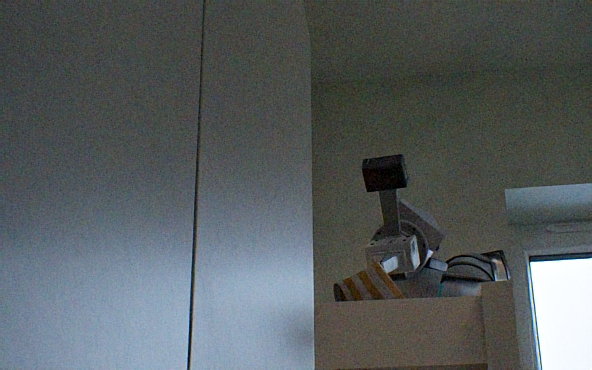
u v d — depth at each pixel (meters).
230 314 0.524
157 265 0.391
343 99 3.666
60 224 0.291
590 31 3.530
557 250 3.551
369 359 1.264
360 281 1.964
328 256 3.401
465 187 3.467
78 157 0.310
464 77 3.661
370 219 3.447
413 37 3.545
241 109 0.597
